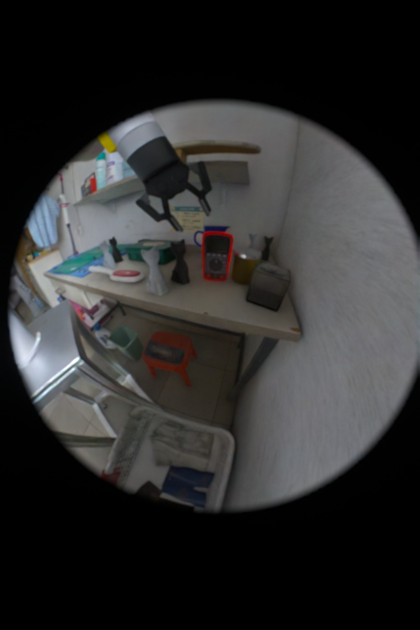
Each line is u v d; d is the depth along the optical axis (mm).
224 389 831
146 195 159
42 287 853
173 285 327
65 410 418
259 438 253
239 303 287
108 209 577
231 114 216
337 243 160
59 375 136
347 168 89
